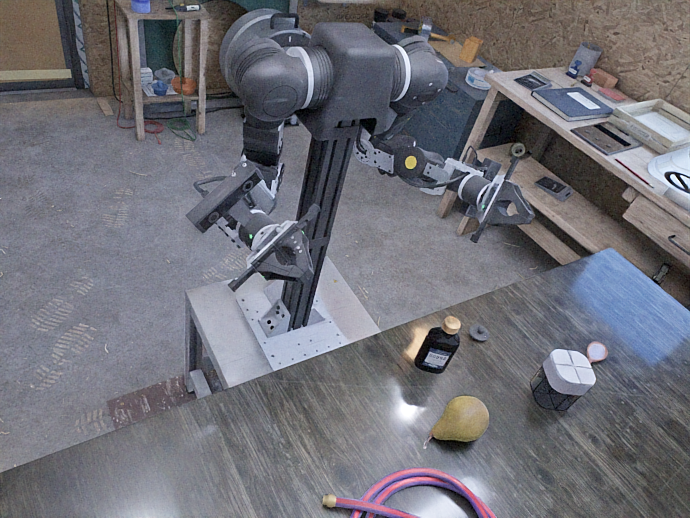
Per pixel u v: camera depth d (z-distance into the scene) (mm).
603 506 918
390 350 1068
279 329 1330
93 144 2542
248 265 759
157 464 812
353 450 895
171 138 2713
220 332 1326
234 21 2953
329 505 805
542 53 2694
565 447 989
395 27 2920
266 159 978
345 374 1003
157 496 779
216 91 3159
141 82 2589
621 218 2550
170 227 2242
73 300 1874
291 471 847
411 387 1013
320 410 937
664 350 1239
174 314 1921
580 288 1341
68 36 2649
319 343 1353
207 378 1759
